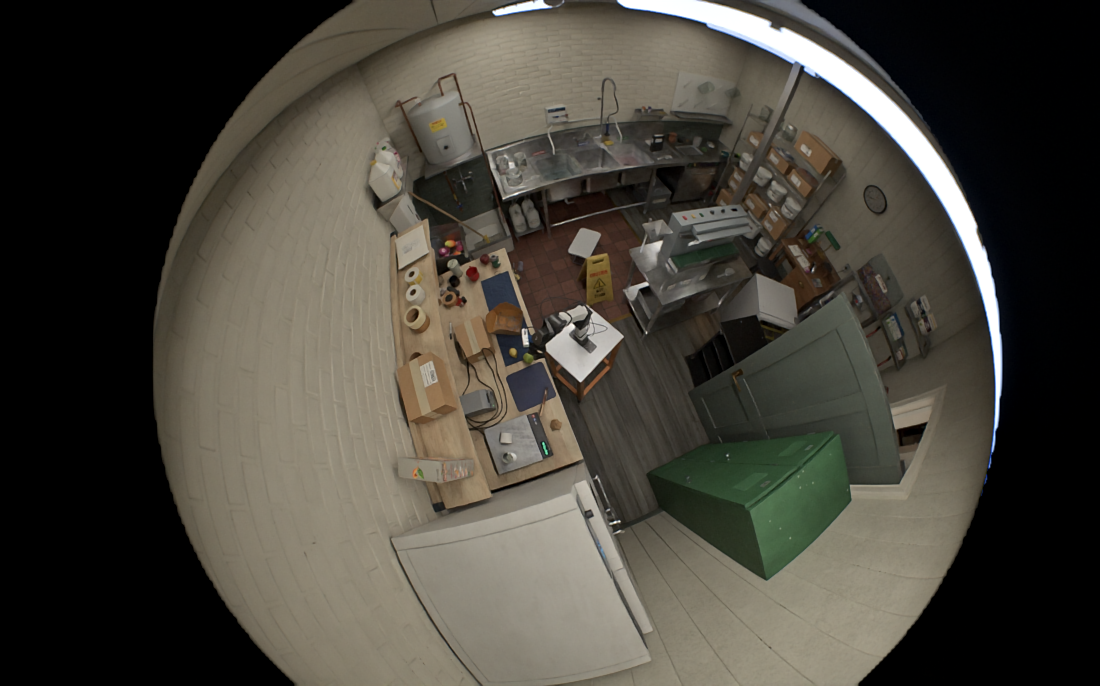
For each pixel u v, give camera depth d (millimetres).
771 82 1354
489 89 1577
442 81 1289
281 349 471
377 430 886
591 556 638
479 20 791
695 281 2074
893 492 505
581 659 522
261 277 388
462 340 1806
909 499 383
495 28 932
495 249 3056
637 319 2942
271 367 421
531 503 730
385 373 1092
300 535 325
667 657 539
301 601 198
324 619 222
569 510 678
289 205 484
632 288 2769
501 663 509
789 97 726
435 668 401
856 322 713
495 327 1960
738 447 1671
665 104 2199
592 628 564
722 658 418
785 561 708
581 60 1502
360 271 1041
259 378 364
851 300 2045
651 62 1587
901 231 998
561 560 635
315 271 681
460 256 2144
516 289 2047
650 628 684
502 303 1845
